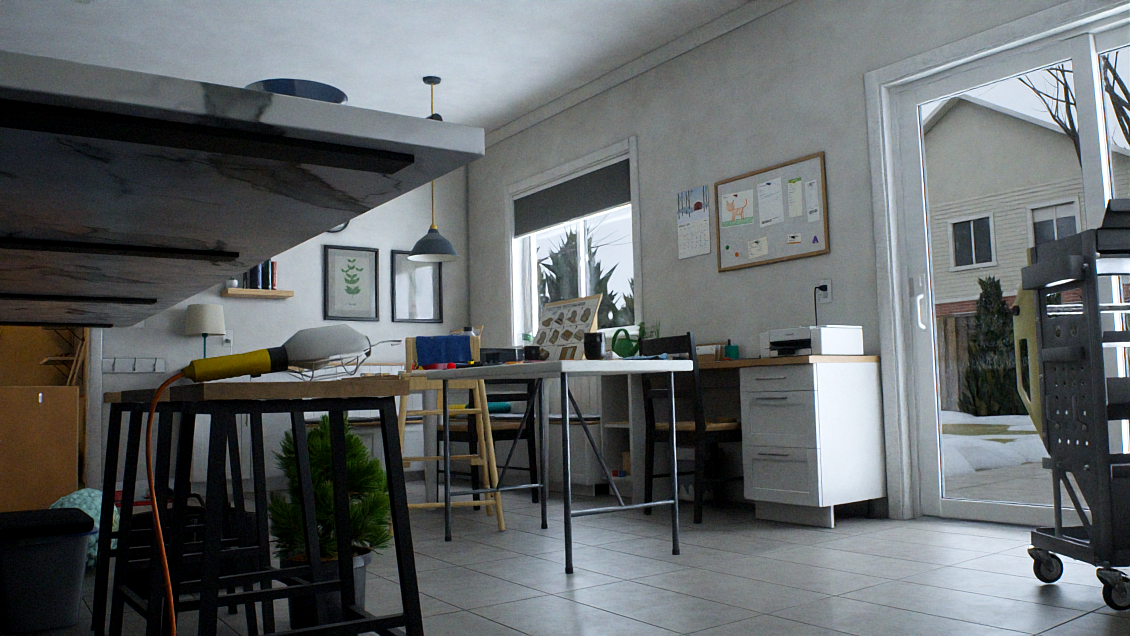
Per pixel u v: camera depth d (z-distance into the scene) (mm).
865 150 4205
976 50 3733
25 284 1842
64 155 896
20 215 1171
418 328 7116
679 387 5062
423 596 2729
